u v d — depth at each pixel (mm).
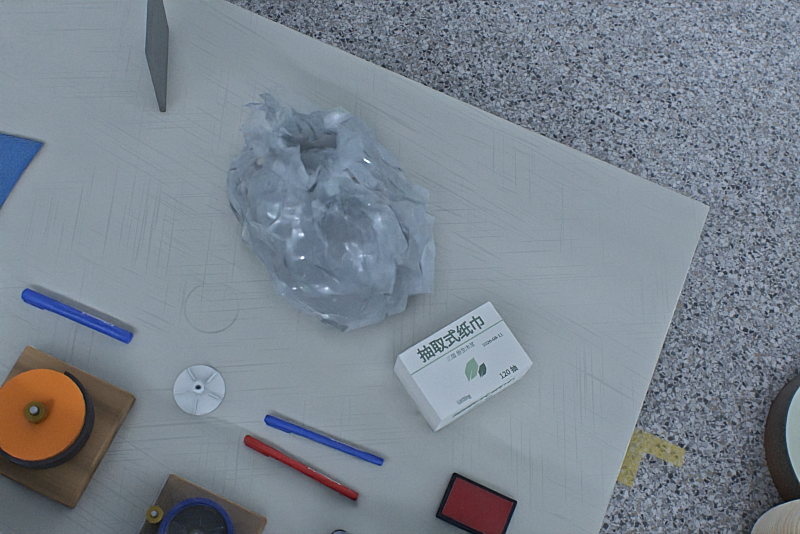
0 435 1001
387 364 1131
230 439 1084
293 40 1294
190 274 1155
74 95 1236
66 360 1103
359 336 1142
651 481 1877
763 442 1925
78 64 1254
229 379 1110
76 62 1255
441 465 1091
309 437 1084
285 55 1284
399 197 1216
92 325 1109
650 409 1932
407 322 1153
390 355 1136
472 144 1254
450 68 2206
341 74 1279
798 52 2301
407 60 2205
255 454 1079
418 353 1076
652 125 2190
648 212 1236
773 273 2070
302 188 1210
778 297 2050
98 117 1226
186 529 1021
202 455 1074
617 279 1196
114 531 1036
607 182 1248
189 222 1181
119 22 1283
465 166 1241
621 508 1852
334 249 1182
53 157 1200
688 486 1879
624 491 1865
